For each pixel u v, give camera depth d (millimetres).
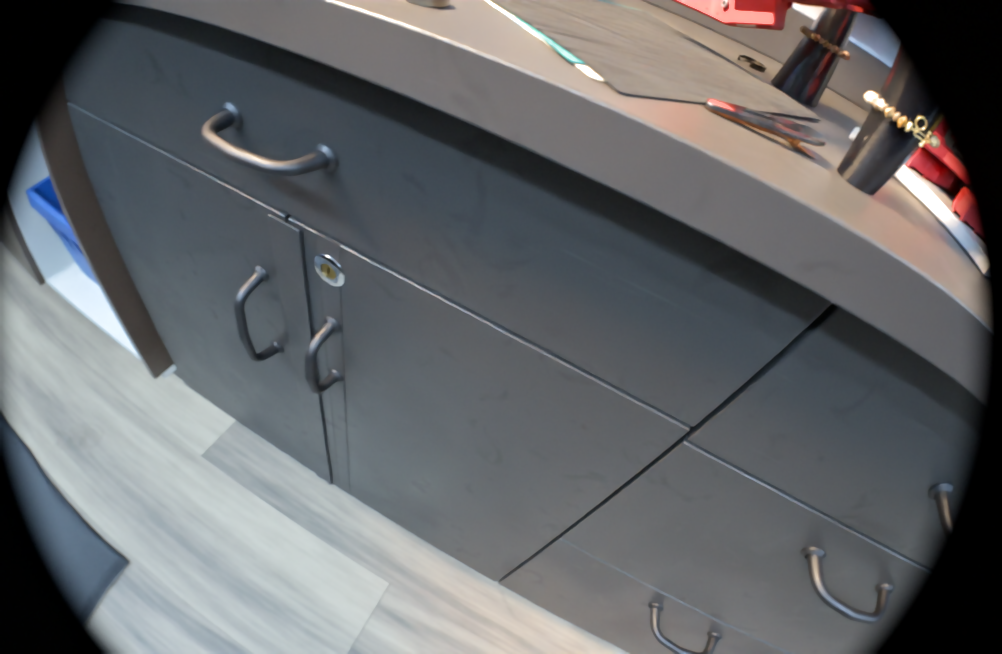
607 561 526
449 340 381
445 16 218
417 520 737
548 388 364
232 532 803
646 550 467
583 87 188
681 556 445
